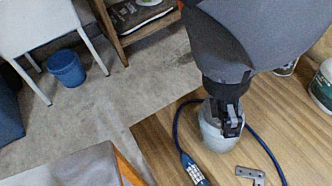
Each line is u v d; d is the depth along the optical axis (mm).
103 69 1824
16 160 1561
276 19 138
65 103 1793
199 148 543
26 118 1763
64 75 1732
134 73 1874
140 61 1944
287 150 511
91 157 572
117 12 1873
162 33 2111
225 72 271
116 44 1716
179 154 542
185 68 1827
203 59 272
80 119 1686
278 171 484
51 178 554
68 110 1750
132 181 798
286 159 500
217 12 134
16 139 1663
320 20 156
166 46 2005
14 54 1366
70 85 1841
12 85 1811
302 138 521
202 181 474
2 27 1218
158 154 549
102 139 1564
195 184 483
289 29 148
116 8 1905
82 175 548
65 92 1860
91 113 1703
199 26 208
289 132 534
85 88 1854
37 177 560
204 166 518
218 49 226
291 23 144
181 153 526
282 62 192
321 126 529
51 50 2078
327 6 150
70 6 1350
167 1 1849
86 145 1555
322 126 529
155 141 569
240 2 126
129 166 725
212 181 497
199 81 1731
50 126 1688
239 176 495
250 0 125
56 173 560
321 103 545
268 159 506
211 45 224
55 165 572
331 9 157
